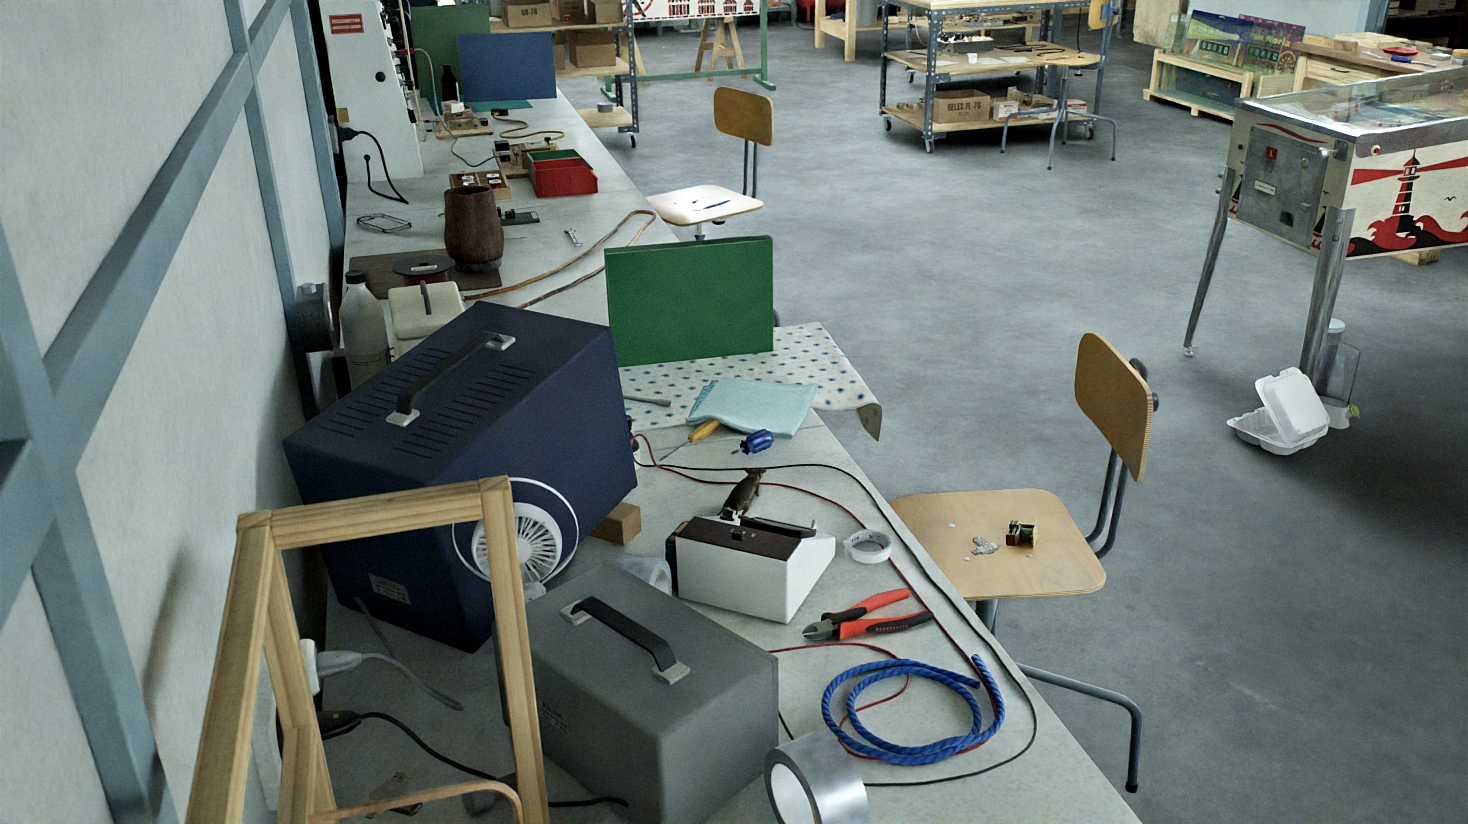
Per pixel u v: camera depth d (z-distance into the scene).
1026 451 3.764
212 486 1.077
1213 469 3.635
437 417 1.367
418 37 4.398
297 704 0.987
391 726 1.299
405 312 1.737
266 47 1.878
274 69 2.148
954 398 4.126
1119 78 9.335
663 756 1.072
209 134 1.212
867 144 7.518
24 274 0.650
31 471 0.563
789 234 5.856
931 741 1.261
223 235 1.331
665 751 1.072
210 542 1.035
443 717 1.311
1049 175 6.759
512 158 3.552
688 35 11.795
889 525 1.656
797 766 1.083
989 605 2.335
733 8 9.324
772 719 1.187
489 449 1.344
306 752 0.967
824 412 4.046
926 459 3.729
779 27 12.165
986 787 1.199
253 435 1.345
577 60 7.434
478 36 4.303
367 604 1.454
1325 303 3.739
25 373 0.570
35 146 0.701
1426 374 4.229
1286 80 7.459
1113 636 2.894
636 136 7.845
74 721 0.630
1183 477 3.594
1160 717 2.627
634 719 1.084
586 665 1.155
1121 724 2.609
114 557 0.744
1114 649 2.848
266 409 1.472
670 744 1.074
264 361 1.513
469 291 2.551
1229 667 2.779
